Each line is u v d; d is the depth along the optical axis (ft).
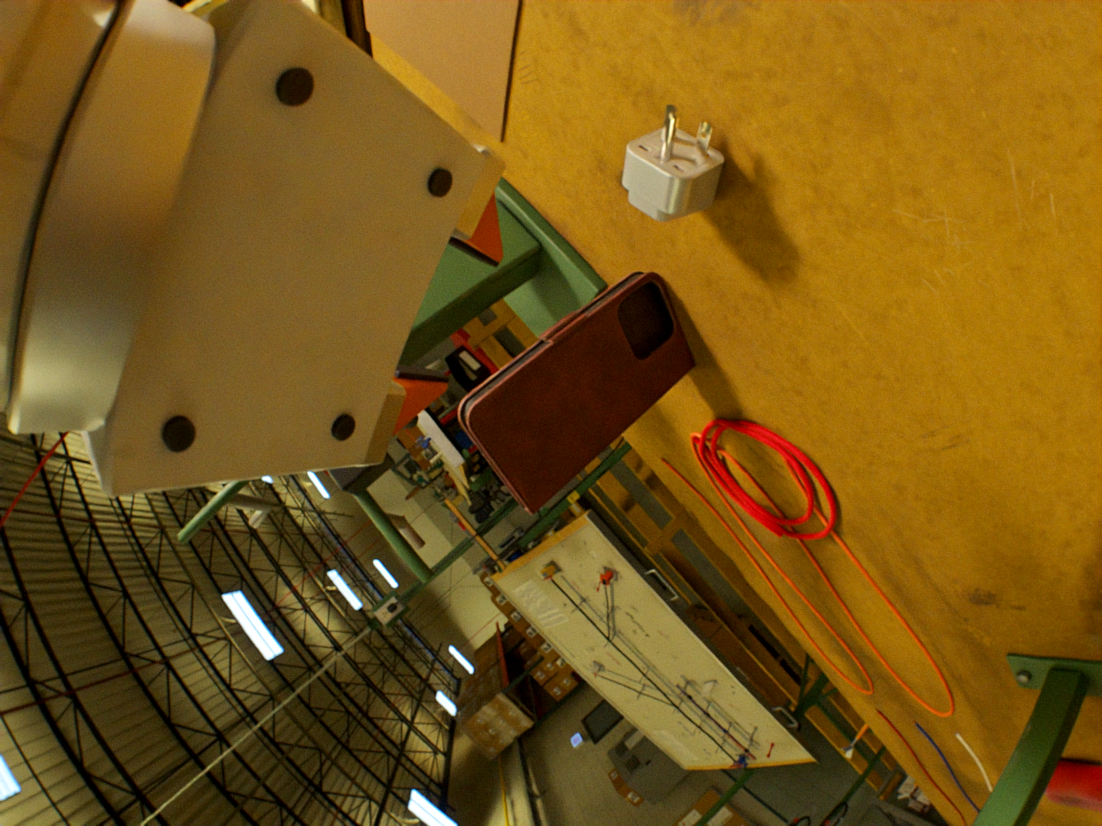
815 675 8.302
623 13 0.534
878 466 0.776
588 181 0.895
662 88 0.601
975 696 0.869
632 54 0.586
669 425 1.354
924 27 0.280
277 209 0.187
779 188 0.585
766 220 0.643
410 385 0.431
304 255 0.217
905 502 0.765
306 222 0.207
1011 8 0.192
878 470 0.782
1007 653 0.696
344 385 0.293
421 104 0.230
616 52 0.603
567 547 5.774
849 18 0.334
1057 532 0.482
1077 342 0.344
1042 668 0.598
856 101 0.407
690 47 0.512
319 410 0.281
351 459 0.333
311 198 0.202
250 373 0.217
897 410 0.664
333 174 0.206
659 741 6.983
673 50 0.534
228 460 0.223
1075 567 0.468
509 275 1.139
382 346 0.311
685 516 8.428
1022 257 0.358
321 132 0.184
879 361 0.639
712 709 5.793
